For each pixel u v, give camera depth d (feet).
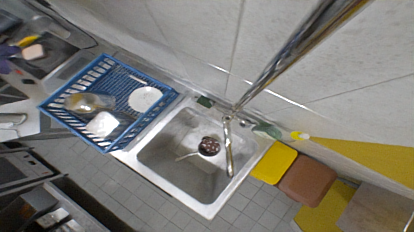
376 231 1.689
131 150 1.833
